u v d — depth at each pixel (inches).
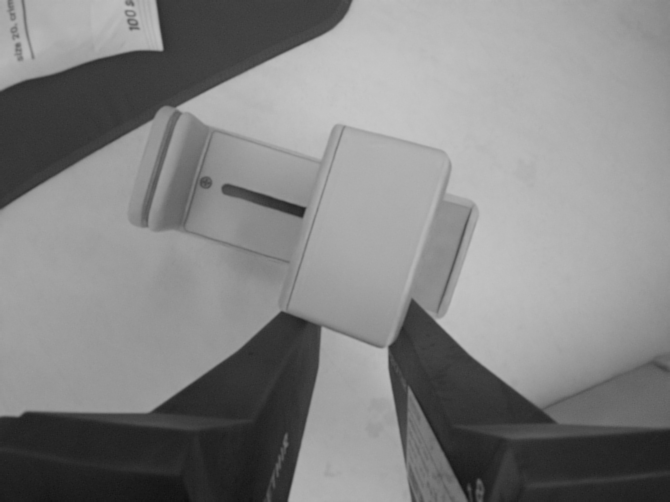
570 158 7.33
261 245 6.81
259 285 7.27
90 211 7.06
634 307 7.60
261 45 6.86
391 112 7.15
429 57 7.10
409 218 3.55
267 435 3.14
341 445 7.55
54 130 6.81
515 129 7.25
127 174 7.04
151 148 5.63
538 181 7.34
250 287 7.27
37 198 7.00
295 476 7.56
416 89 7.14
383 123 7.16
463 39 7.10
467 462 2.51
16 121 6.76
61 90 6.76
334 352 7.41
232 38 6.83
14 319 7.14
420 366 3.44
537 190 7.35
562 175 7.35
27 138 6.80
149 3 6.55
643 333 7.65
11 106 6.74
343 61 7.05
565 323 7.56
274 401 3.24
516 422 2.79
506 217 7.36
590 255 7.48
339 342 7.40
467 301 7.44
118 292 7.18
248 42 6.85
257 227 6.79
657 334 7.67
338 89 7.09
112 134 6.86
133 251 7.14
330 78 7.07
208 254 7.20
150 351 7.28
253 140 6.70
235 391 3.11
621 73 7.26
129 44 6.65
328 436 7.52
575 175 7.36
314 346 4.39
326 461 7.56
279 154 6.72
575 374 7.64
